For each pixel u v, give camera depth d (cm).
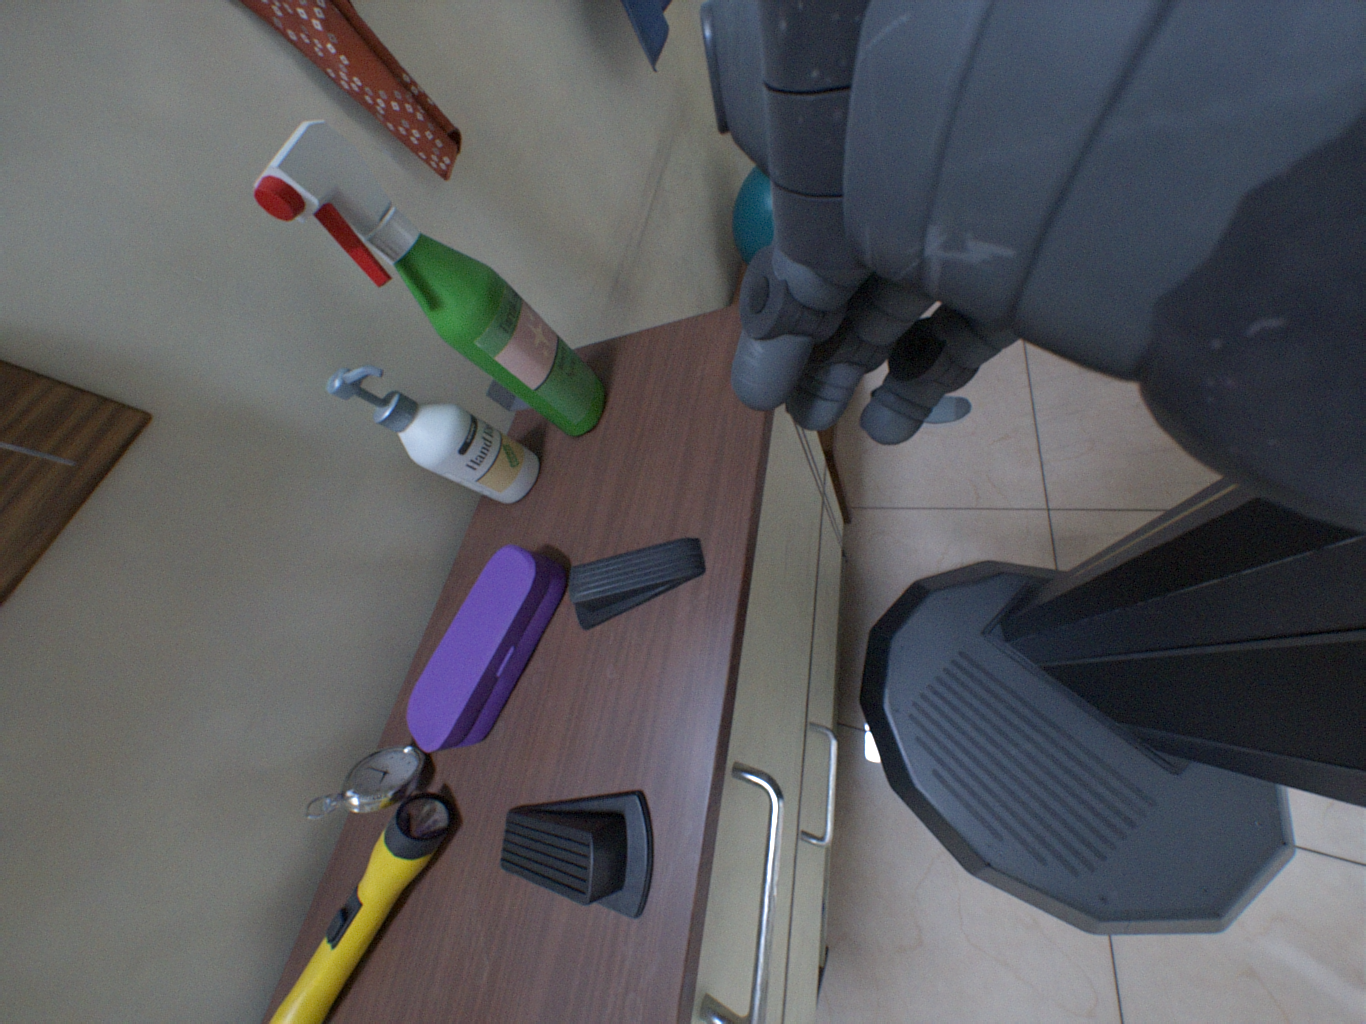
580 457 38.2
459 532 43.0
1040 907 58.6
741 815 27.0
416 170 38.8
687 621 25.9
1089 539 88.3
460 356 42.9
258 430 29.3
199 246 26.7
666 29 60.2
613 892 20.3
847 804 89.0
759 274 8.2
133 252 24.4
